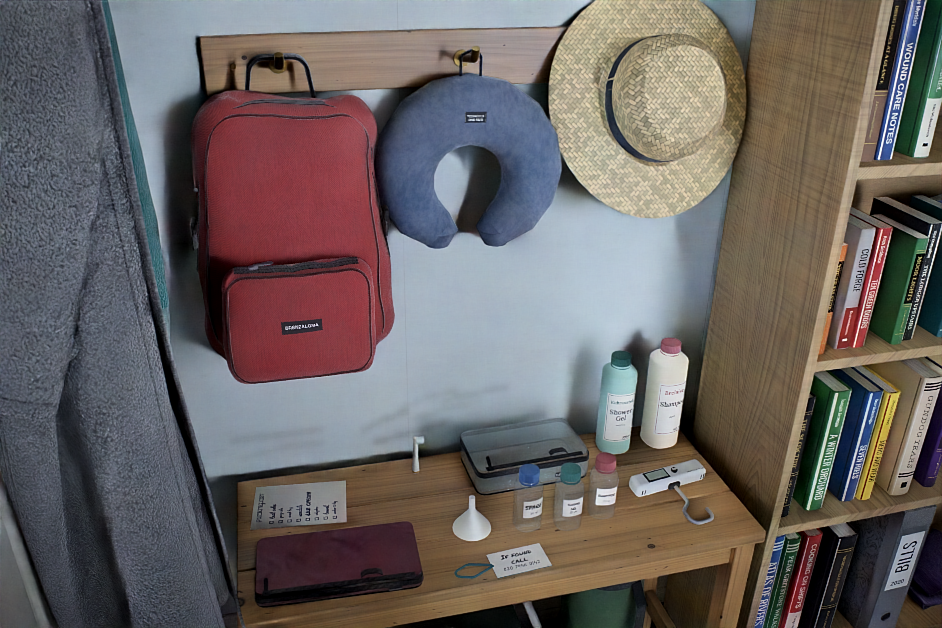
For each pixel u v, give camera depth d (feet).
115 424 2.457
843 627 5.256
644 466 4.615
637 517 4.218
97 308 2.340
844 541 4.736
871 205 4.723
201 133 3.367
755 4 4.135
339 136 3.452
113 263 2.358
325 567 3.768
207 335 3.823
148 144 3.707
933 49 3.515
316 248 3.602
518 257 4.429
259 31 3.618
